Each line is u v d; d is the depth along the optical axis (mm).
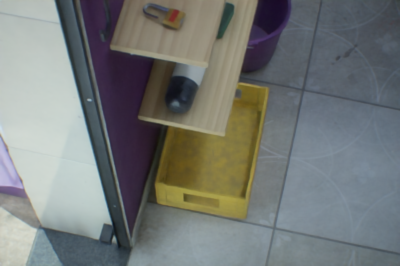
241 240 2572
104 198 2274
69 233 2598
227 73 2282
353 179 2651
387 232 2575
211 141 2705
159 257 2551
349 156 2684
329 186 2642
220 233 2582
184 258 2549
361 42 2863
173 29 1796
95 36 1668
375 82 2797
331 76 2808
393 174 2656
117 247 2565
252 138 2708
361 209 2608
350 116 2744
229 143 2701
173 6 1820
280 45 2861
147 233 2583
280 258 2545
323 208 2611
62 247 2566
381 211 2604
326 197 2626
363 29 2885
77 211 2407
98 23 1669
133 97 2147
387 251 2551
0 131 2059
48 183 2275
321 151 2693
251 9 2369
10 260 2551
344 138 2711
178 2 1825
